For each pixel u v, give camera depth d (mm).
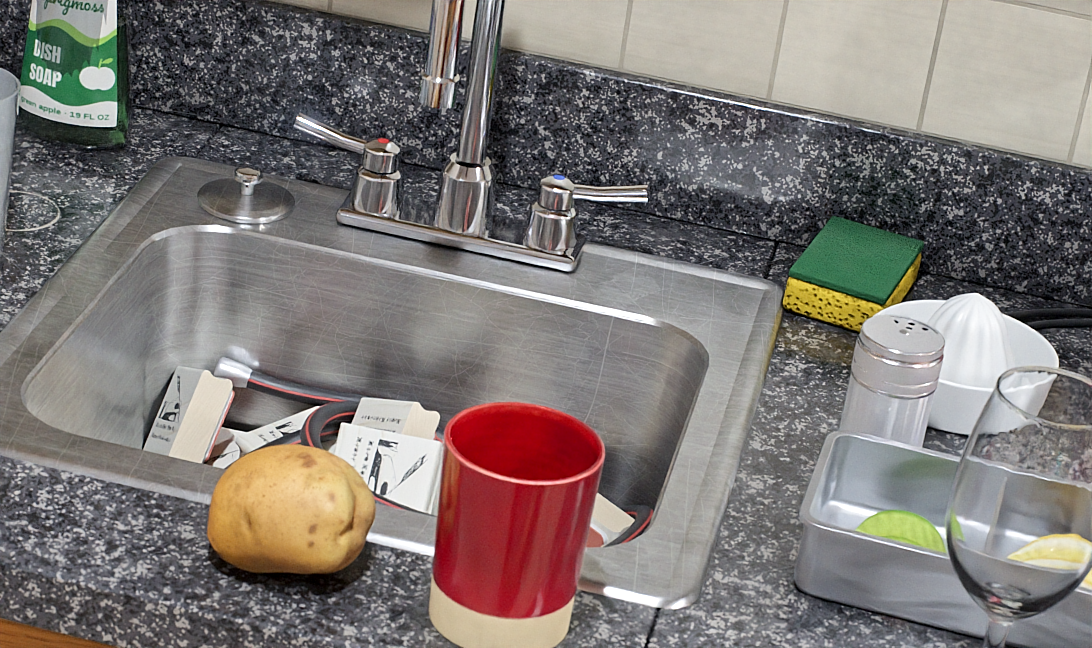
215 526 1376
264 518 1357
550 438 1383
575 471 1378
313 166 1881
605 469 1778
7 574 1377
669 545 1479
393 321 1767
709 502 1525
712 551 1483
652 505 1762
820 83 1828
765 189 1857
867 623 1439
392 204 1789
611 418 1763
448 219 1777
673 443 1737
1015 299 1844
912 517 1504
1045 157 1817
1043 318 1822
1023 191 1819
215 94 1912
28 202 1764
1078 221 1820
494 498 1314
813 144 1835
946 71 1805
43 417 1580
